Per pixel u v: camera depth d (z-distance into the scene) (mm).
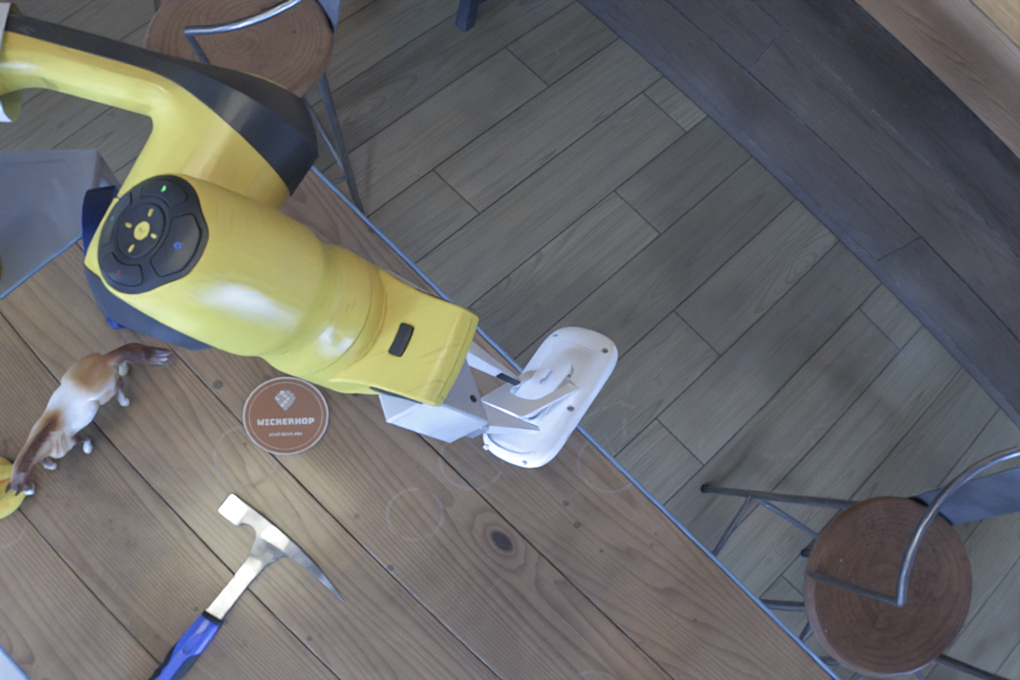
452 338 484
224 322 423
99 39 466
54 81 470
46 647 884
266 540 933
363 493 982
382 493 985
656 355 2195
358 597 952
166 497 948
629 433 2133
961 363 2321
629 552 1010
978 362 2258
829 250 2351
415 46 2321
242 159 485
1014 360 2131
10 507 881
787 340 2261
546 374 742
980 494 1281
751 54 2082
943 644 1334
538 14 2407
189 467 960
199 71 481
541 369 747
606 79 2382
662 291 2242
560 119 2327
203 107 479
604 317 2200
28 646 881
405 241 2173
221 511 928
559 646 970
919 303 2286
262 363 1002
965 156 1790
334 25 1459
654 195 2310
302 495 972
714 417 2176
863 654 1311
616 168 2313
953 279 2109
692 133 2379
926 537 1379
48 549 912
